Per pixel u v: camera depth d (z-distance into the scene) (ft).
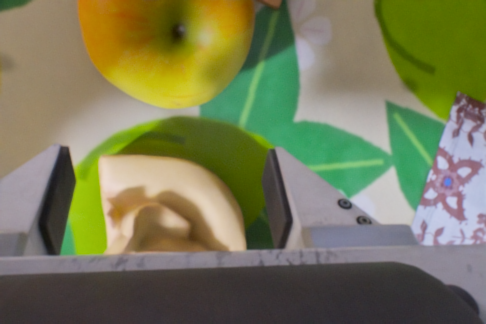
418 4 0.777
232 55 0.524
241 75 0.715
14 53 0.638
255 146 0.728
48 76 0.650
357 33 0.755
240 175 0.725
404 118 0.786
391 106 0.779
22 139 0.648
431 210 0.806
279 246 0.347
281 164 0.364
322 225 0.302
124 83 0.510
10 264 0.188
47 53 0.648
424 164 0.801
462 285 0.209
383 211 0.788
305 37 0.735
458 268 0.217
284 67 0.730
